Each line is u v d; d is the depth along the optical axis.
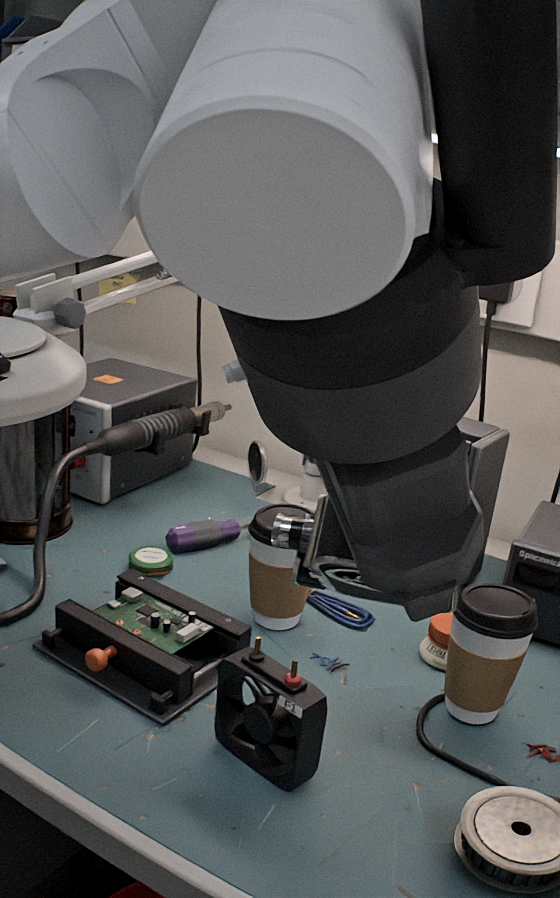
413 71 0.199
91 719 0.589
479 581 0.852
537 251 0.234
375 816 0.521
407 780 0.557
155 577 0.802
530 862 0.447
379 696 0.650
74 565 0.807
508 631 0.574
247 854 0.480
